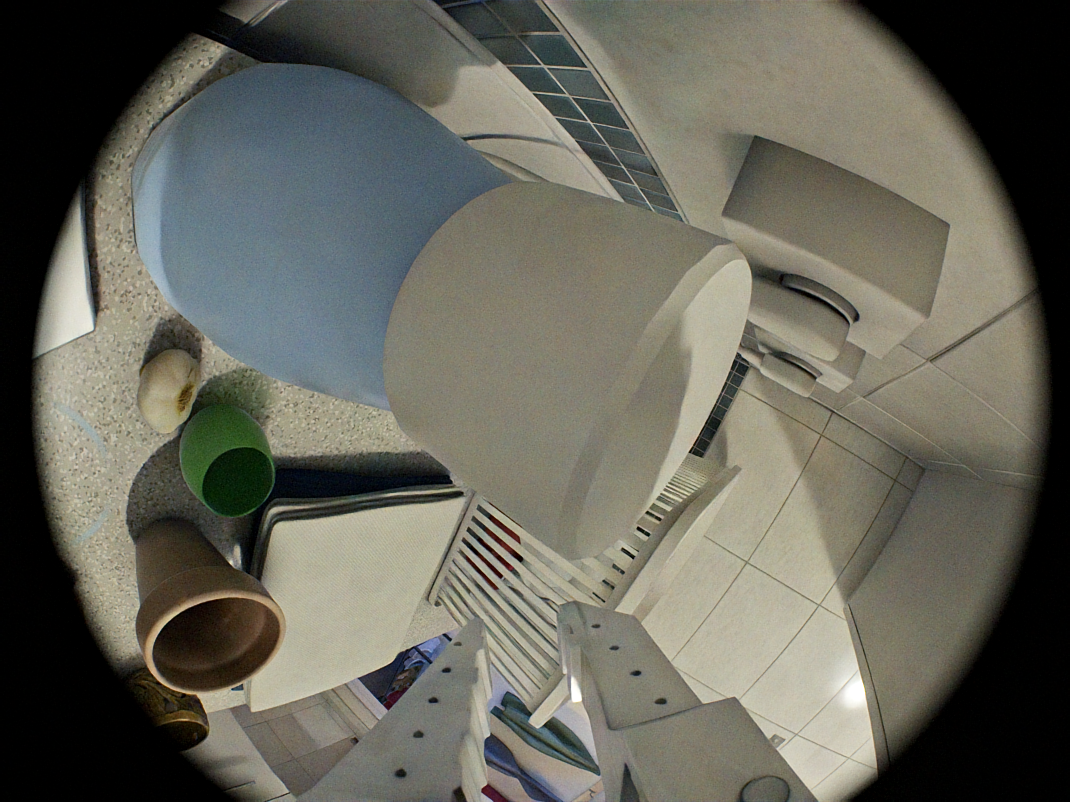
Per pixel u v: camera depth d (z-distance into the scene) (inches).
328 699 58.28
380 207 2.34
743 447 34.61
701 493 21.80
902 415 16.83
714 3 3.20
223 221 2.15
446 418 2.11
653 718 2.30
